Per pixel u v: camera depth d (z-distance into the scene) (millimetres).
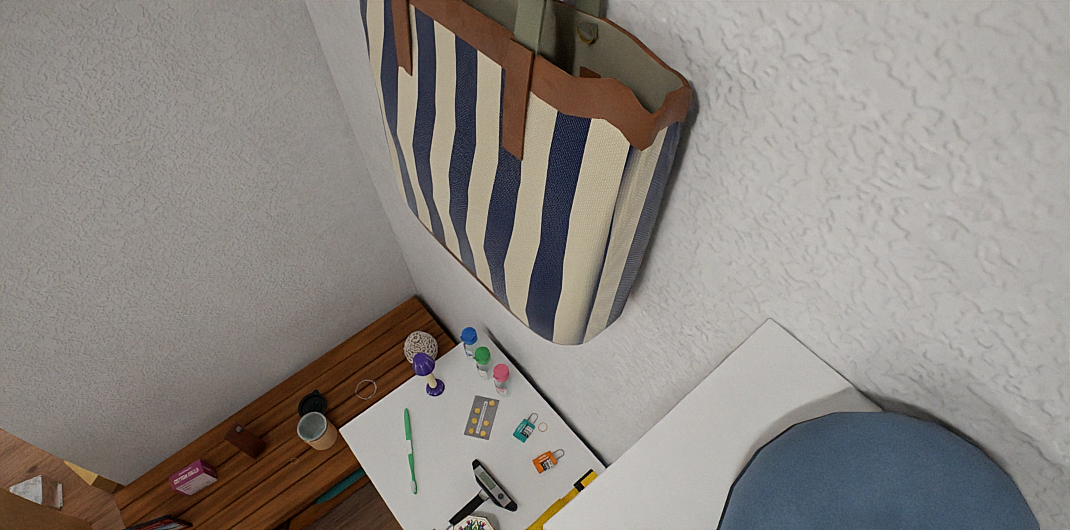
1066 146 207
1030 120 216
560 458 1113
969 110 237
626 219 407
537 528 1027
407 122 542
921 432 304
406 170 614
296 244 1383
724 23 323
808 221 358
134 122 928
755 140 356
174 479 1398
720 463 375
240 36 965
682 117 354
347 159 1320
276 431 1563
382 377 1660
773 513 290
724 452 379
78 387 1180
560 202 419
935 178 270
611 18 398
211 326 1359
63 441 1237
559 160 396
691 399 404
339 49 997
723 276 466
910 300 324
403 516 1052
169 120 972
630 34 373
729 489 364
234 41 964
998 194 246
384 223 1551
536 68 372
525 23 360
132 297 1147
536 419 1154
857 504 285
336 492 1738
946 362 324
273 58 1037
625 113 335
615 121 343
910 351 344
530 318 554
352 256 1550
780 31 296
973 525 269
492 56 400
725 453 379
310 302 1555
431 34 451
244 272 1325
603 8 399
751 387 407
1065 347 252
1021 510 269
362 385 1646
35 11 708
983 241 265
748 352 425
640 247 476
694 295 518
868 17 252
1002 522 264
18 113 777
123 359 1228
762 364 418
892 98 266
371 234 1545
